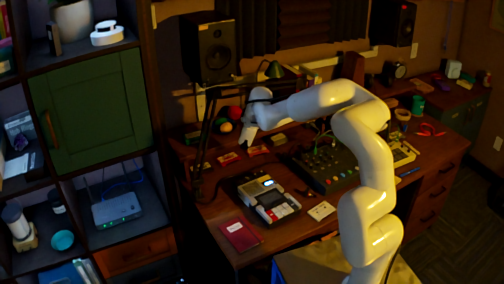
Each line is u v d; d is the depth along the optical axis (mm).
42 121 868
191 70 1355
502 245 2007
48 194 1283
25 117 1098
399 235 836
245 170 1580
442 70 2477
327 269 1096
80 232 1116
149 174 1485
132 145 1065
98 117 964
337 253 1149
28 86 812
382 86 1976
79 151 982
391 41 1767
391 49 2096
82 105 919
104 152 1025
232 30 1248
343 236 823
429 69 2434
